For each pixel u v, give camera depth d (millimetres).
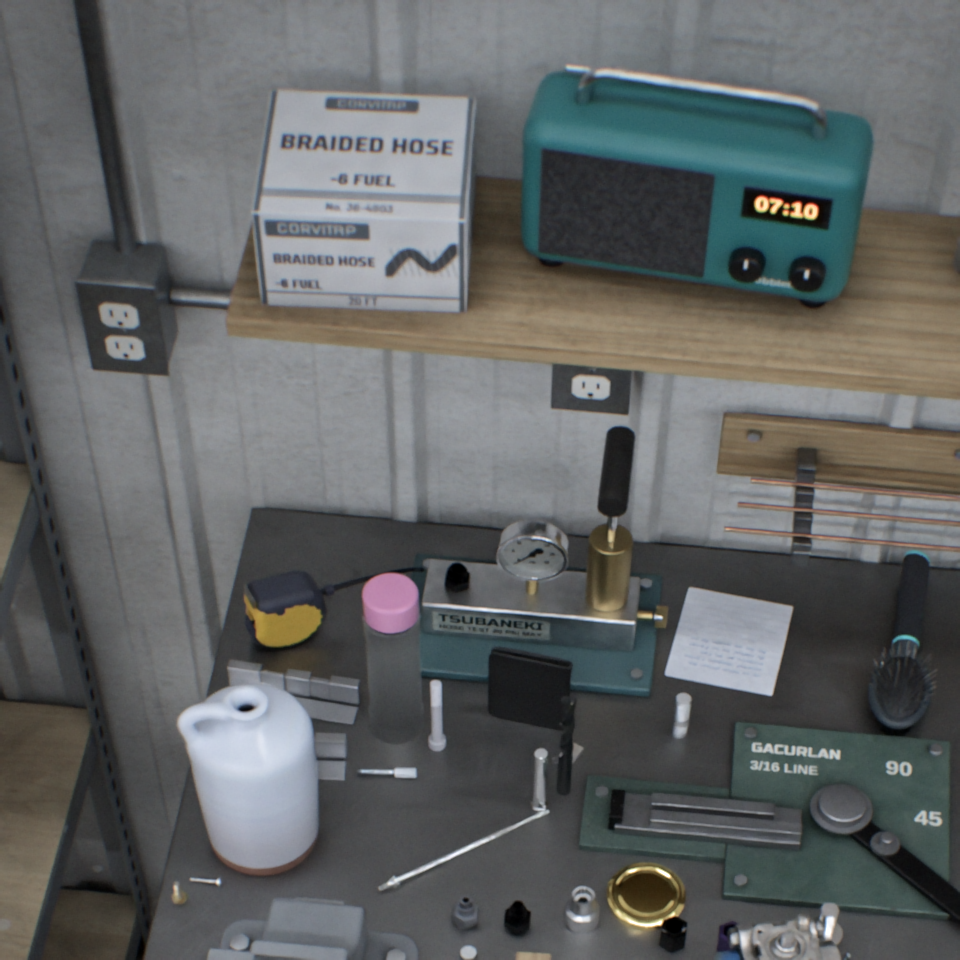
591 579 2166
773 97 1728
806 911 2079
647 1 1808
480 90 1894
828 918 2014
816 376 1829
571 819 2129
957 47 1817
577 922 2043
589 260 1847
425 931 2055
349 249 1794
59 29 1883
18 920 2494
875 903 2075
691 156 1747
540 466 2280
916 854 2107
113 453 2321
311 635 2231
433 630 2228
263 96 1922
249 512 2380
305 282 1824
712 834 2098
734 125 1758
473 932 2056
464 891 2080
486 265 1881
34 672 2658
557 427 2229
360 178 1790
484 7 1824
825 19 1807
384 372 2186
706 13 1803
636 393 2167
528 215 1826
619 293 1867
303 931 1966
